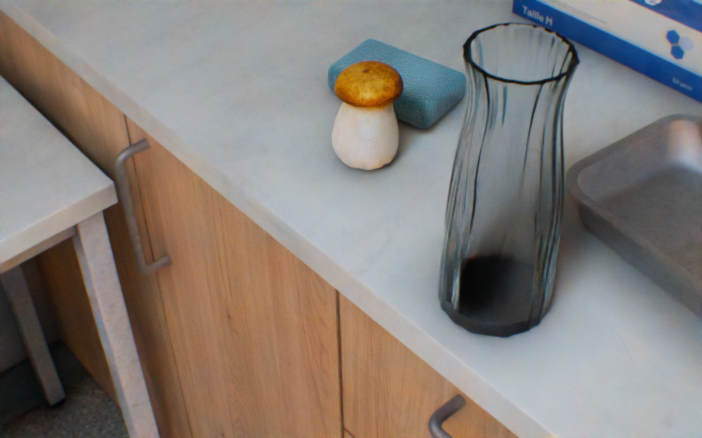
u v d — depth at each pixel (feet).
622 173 2.546
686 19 2.819
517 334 2.210
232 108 2.865
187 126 2.802
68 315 5.218
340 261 2.389
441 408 2.342
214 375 3.740
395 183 2.607
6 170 3.393
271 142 2.742
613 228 2.289
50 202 3.262
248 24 3.222
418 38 3.148
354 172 2.642
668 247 2.399
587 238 2.445
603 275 2.347
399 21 3.228
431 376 2.438
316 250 2.437
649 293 2.301
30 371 5.573
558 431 2.009
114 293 3.677
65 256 4.679
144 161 3.269
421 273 2.357
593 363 2.144
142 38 3.166
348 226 2.482
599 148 2.718
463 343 2.192
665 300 2.283
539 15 3.187
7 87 3.786
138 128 3.177
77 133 3.688
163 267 3.512
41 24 3.253
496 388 2.097
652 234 2.435
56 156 3.449
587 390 2.088
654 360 2.147
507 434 2.287
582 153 2.701
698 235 2.431
